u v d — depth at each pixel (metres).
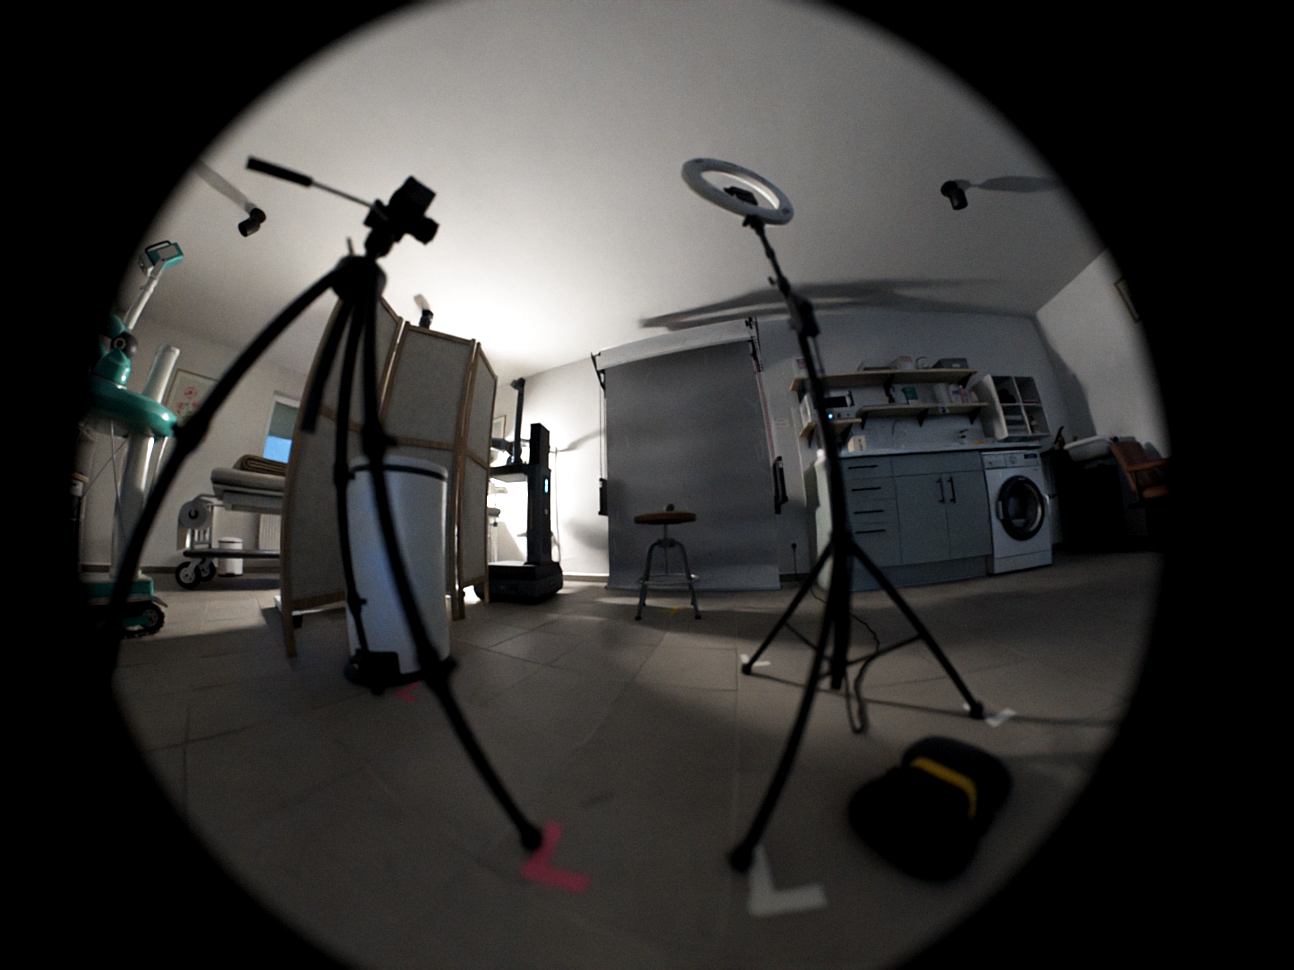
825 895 0.120
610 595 2.047
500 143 0.822
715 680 0.713
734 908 0.135
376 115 0.469
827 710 0.477
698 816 0.280
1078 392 0.868
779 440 2.224
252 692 0.346
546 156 0.941
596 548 2.736
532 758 0.415
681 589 2.080
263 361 1.792
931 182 0.668
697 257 1.701
